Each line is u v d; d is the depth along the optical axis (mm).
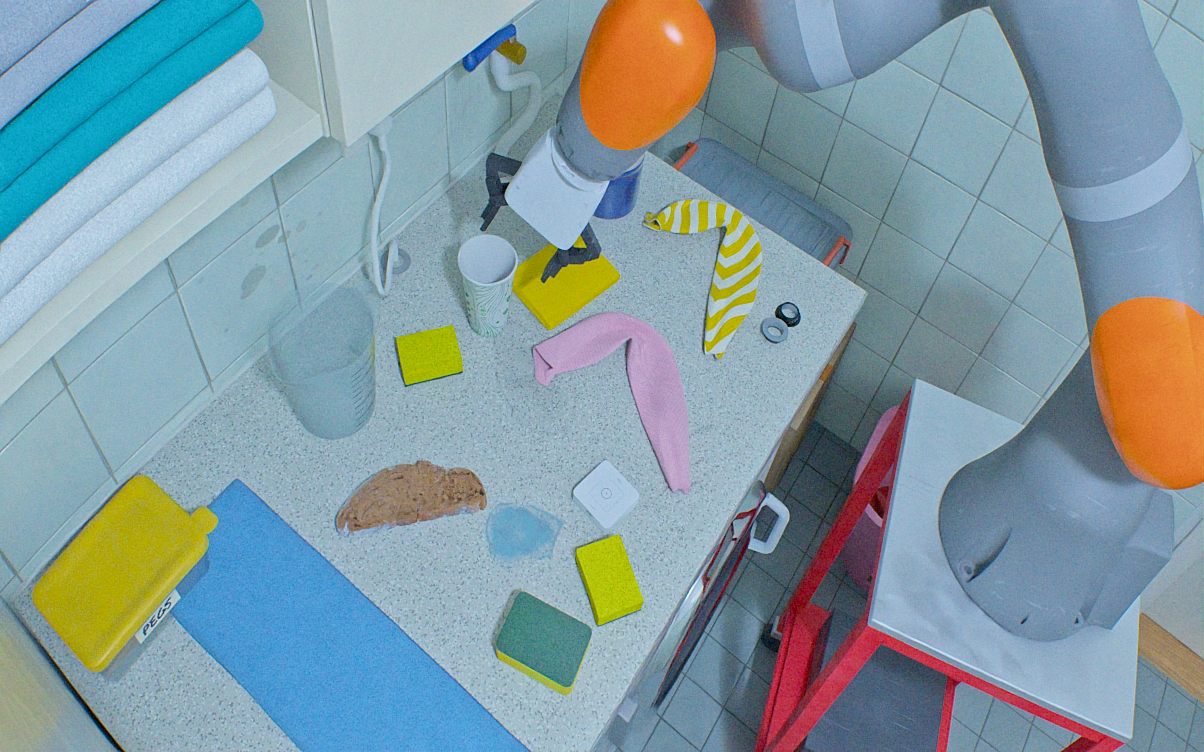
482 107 1331
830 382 2213
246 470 1053
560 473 1102
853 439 2279
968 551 1120
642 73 844
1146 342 785
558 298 1239
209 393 1094
